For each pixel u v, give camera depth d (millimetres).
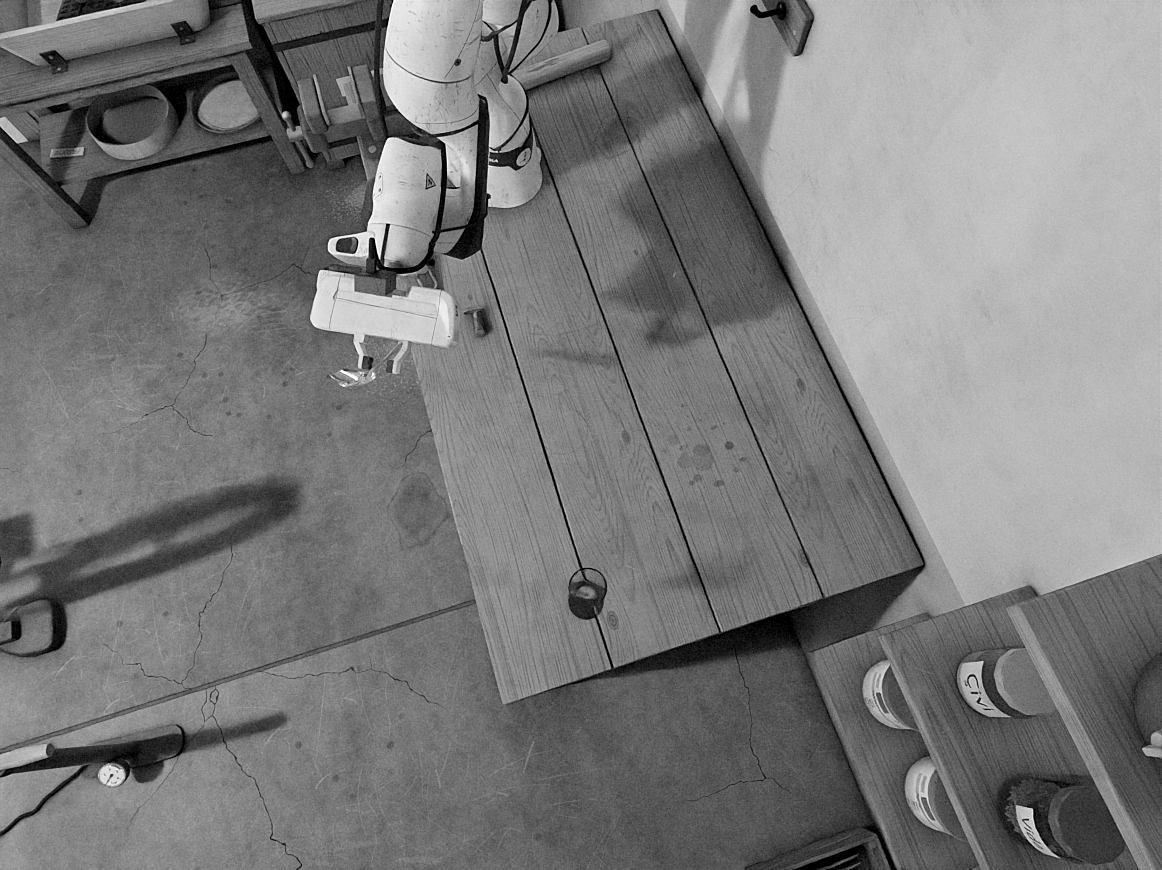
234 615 2014
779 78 1232
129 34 1973
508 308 1389
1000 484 972
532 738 1898
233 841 1817
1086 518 841
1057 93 718
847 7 1000
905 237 1020
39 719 1921
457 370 1343
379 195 996
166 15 1945
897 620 1378
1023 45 741
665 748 1888
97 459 2179
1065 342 797
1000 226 841
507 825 1826
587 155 1519
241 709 1927
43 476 2161
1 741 1902
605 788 1855
